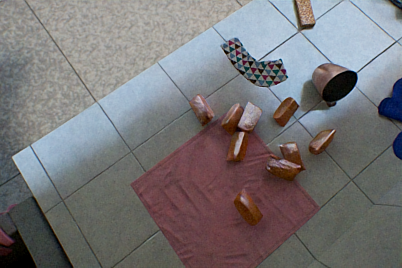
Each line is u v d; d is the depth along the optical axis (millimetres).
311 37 669
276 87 627
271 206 547
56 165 568
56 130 591
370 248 431
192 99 594
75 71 1521
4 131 1412
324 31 674
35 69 1522
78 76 1511
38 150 578
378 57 653
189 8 1657
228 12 1650
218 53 653
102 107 608
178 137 589
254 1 700
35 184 556
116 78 1510
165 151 580
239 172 567
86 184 557
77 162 571
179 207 545
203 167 569
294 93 623
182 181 560
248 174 566
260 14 688
